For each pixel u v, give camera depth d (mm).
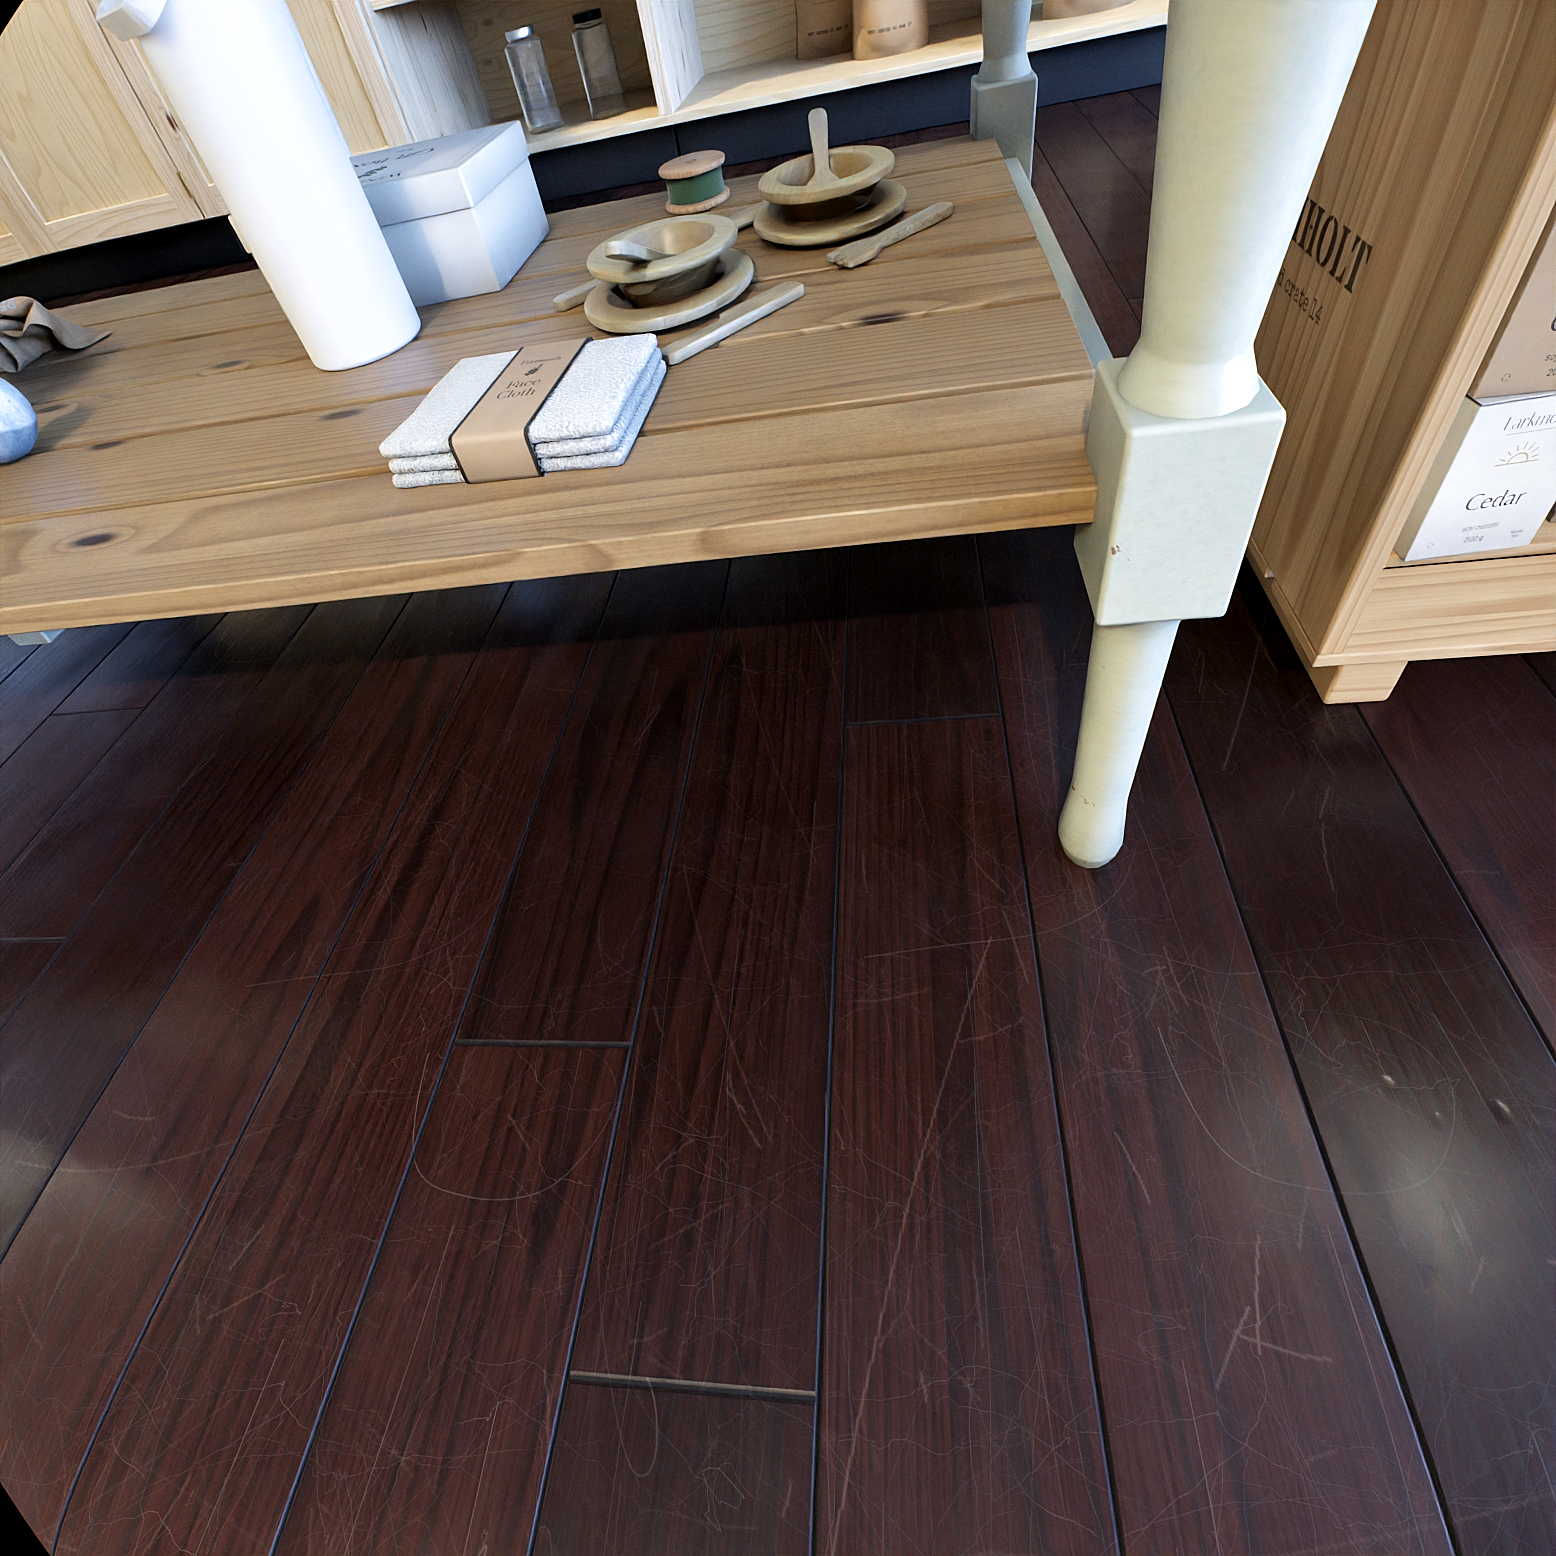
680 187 674
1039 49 1583
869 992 433
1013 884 462
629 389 397
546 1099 423
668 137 1779
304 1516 323
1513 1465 276
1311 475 465
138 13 410
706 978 455
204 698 730
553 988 467
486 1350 351
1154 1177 353
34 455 552
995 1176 364
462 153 601
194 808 629
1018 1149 369
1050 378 377
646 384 418
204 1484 335
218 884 569
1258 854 448
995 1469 298
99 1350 377
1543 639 448
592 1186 390
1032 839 480
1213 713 521
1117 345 892
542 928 497
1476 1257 316
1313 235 451
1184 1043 388
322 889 549
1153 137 1404
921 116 1718
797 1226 364
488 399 409
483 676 679
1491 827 436
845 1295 343
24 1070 490
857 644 625
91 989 524
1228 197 220
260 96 457
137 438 538
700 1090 413
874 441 361
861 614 649
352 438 472
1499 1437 281
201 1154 434
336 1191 409
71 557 427
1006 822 492
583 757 592
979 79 673
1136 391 272
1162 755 505
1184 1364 309
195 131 463
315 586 374
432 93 1840
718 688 618
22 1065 493
